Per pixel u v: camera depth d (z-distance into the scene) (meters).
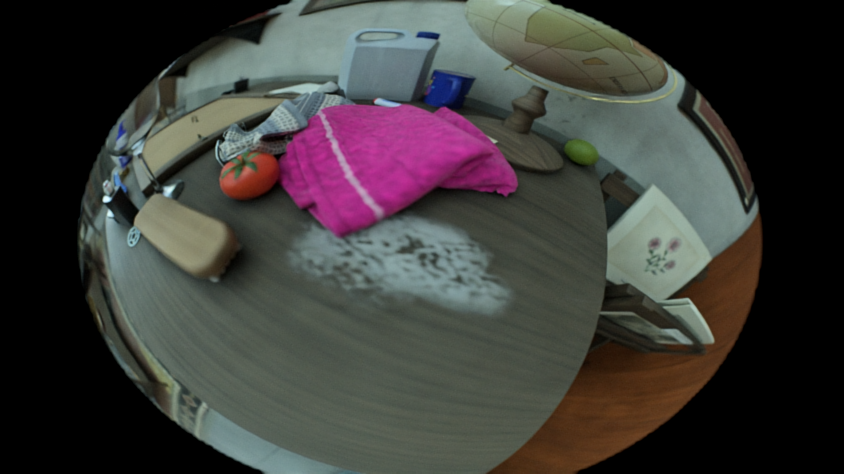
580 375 0.630
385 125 0.213
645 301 0.154
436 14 0.174
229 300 0.123
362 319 0.140
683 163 0.242
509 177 0.212
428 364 0.128
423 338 0.139
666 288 0.401
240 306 0.123
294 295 0.139
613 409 0.290
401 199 0.169
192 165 0.186
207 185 0.173
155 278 0.106
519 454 0.332
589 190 0.299
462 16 0.168
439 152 0.168
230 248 0.116
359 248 0.169
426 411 0.105
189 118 0.253
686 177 0.262
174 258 0.092
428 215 0.199
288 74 0.468
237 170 0.139
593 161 0.317
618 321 0.331
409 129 0.194
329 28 0.245
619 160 0.374
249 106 0.279
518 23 0.065
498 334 0.149
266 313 0.126
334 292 0.146
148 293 0.094
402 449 0.077
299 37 0.277
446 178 0.182
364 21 0.220
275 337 0.118
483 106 0.433
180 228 0.104
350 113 0.212
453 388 0.119
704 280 0.324
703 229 0.304
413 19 0.205
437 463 0.066
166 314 0.094
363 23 0.229
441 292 0.160
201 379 0.074
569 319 0.164
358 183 0.174
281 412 0.081
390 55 0.245
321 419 0.086
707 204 0.248
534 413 0.106
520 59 0.144
